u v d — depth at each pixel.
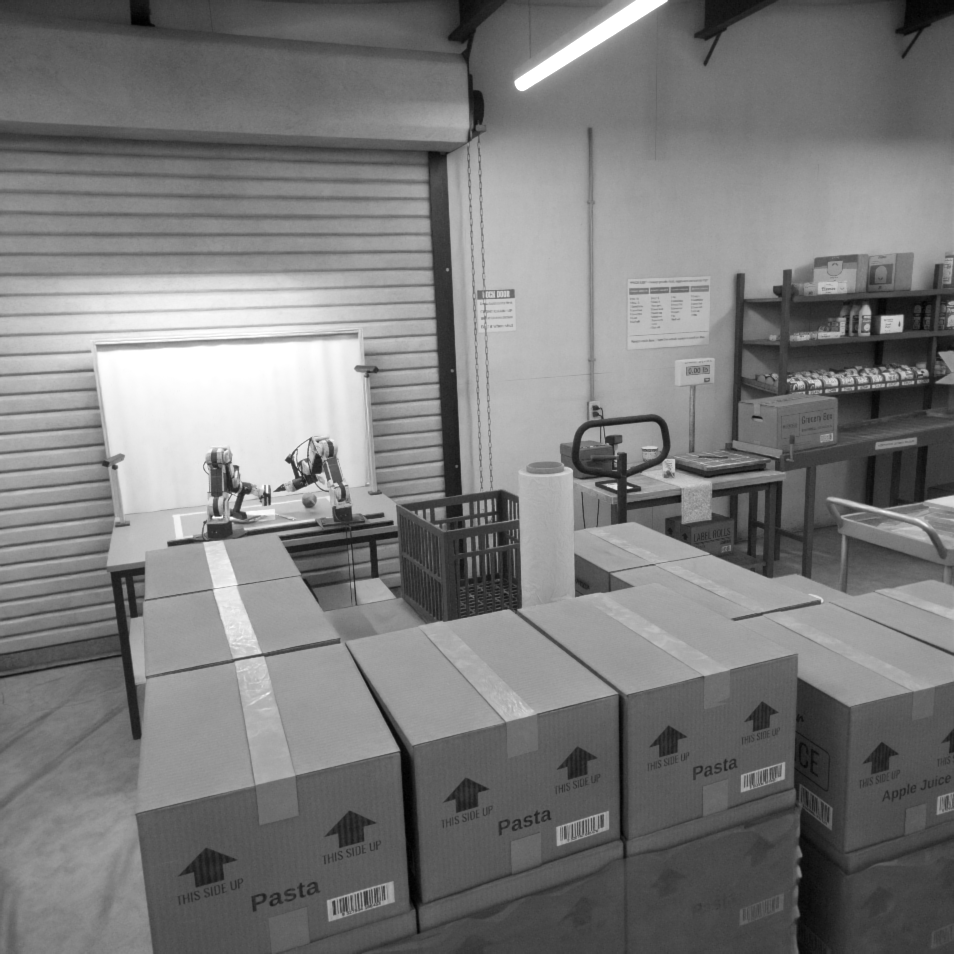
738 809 1.301
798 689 1.479
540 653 1.330
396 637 1.420
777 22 4.908
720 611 1.792
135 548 3.306
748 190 5.049
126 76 3.396
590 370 4.866
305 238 4.068
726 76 4.847
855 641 1.617
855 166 5.317
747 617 1.766
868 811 1.425
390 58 3.775
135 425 3.831
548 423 4.826
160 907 0.981
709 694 1.239
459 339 4.522
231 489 3.535
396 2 4.081
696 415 5.213
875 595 1.855
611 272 4.800
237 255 3.971
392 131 3.847
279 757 1.052
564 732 1.158
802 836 1.516
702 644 1.340
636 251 4.836
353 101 3.742
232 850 1.000
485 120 4.355
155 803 0.968
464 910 1.139
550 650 1.340
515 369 4.682
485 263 4.499
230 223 3.925
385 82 3.779
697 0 4.677
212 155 3.849
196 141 3.775
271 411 4.052
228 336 3.891
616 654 1.317
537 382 4.750
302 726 1.130
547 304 4.683
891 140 5.385
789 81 5.014
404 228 4.241
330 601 4.043
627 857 1.233
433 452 4.526
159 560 1.932
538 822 1.169
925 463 5.302
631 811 1.222
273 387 4.035
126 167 3.724
